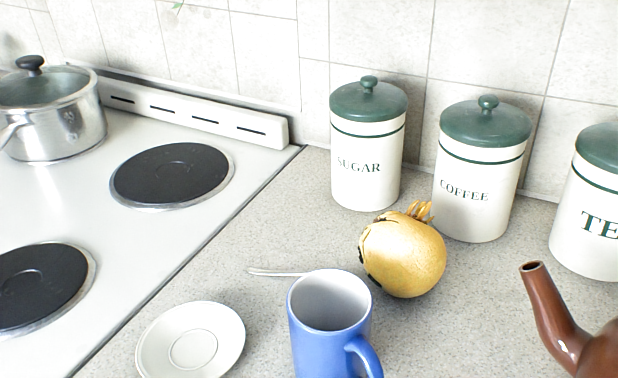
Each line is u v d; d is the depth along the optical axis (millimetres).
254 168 854
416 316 583
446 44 702
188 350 549
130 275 661
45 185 833
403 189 781
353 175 708
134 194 791
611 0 595
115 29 979
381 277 562
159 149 898
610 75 633
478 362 534
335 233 703
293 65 833
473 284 620
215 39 881
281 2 786
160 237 719
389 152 691
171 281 641
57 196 807
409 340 557
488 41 675
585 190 581
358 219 726
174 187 803
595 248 600
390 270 553
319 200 765
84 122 883
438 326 571
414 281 555
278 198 772
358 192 721
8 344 582
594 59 632
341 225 716
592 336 465
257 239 698
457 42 694
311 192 782
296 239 695
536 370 526
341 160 708
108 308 618
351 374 488
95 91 904
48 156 872
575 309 587
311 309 533
